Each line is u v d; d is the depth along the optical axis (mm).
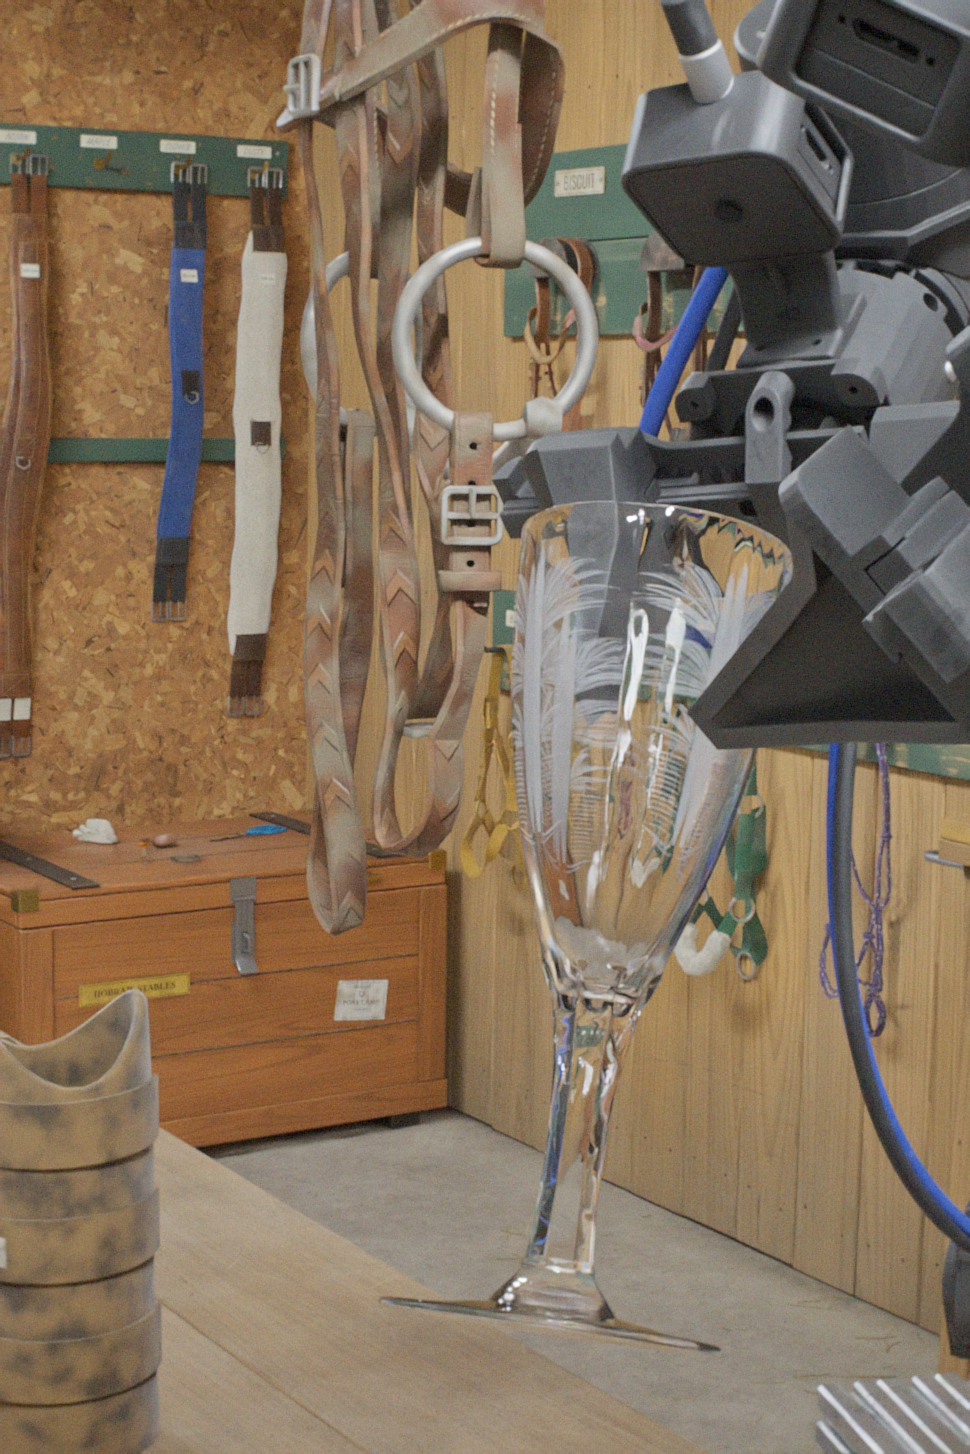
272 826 4452
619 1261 3637
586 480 624
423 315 876
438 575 886
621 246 3773
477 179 838
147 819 4623
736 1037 3683
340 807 915
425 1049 4286
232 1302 1315
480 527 850
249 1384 1203
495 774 4211
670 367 726
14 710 4441
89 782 4548
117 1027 1141
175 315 4434
